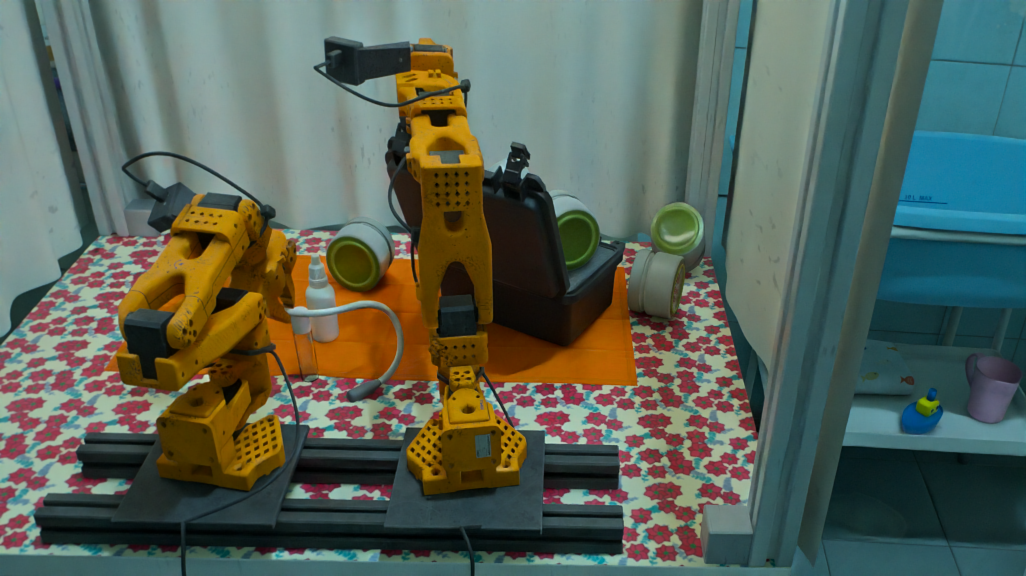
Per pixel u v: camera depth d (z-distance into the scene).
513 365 1.062
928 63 0.596
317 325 1.062
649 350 1.104
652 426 0.984
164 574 0.811
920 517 2.234
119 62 1.197
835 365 0.752
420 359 1.062
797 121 0.943
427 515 0.803
